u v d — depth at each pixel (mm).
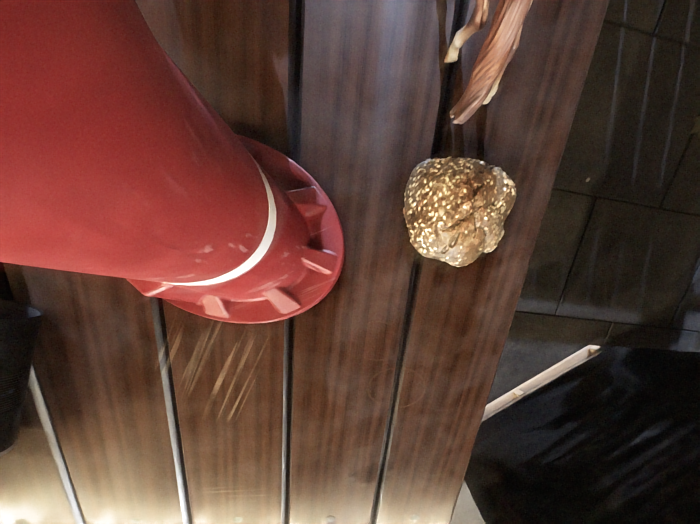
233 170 114
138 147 61
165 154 70
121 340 257
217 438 306
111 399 276
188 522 347
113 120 52
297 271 233
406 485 362
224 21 191
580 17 212
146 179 69
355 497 360
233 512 345
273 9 191
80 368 262
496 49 156
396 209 245
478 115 227
